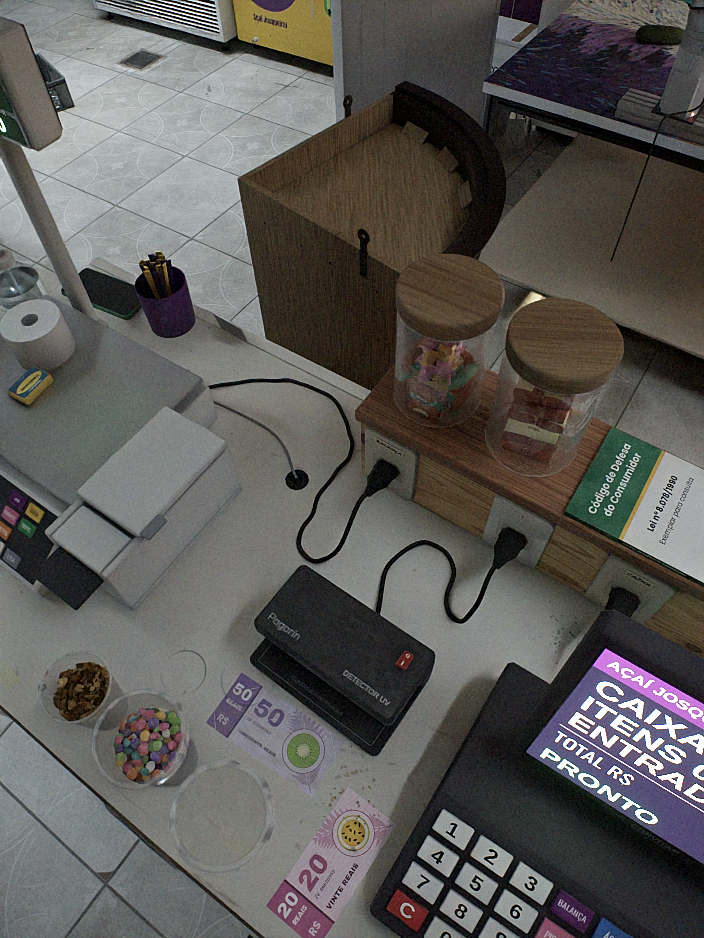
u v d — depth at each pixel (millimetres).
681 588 685
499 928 590
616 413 2147
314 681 765
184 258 2647
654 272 2189
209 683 779
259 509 912
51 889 1433
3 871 1454
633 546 692
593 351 623
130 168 3034
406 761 724
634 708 499
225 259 2635
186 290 1056
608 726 529
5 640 814
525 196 2443
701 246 2261
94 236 2750
